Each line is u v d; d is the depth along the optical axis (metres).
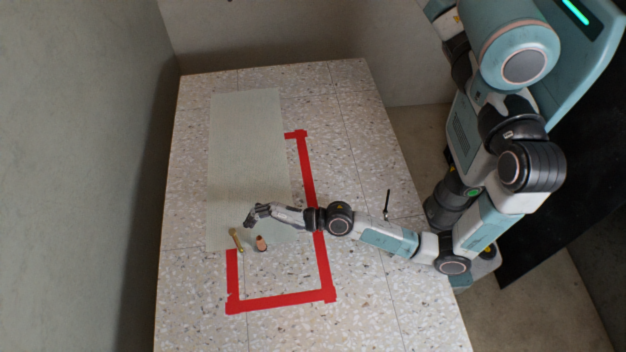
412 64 2.099
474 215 0.745
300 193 1.049
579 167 1.094
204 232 0.965
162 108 1.517
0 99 0.563
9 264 0.548
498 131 0.646
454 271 0.857
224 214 1.000
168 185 1.054
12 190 0.581
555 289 1.652
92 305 0.801
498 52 0.513
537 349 1.484
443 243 0.860
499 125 0.635
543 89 0.640
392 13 1.786
